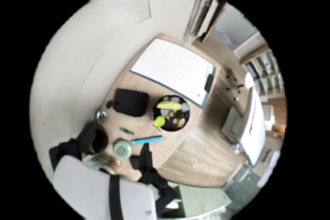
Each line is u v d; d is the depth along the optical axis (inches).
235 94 38.69
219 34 36.59
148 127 10.11
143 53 9.74
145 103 8.47
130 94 8.66
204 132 40.01
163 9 4.09
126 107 8.72
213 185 40.75
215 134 39.84
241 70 37.46
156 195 22.47
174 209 16.36
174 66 9.70
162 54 9.68
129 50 8.46
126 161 10.33
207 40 37.98
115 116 10.19
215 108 39.52
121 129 9.69
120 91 8.82
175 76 9.73
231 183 38.71
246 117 15.40
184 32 17.22
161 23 7.49
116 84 10.09
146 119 10.09
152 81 9.97
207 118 39.80
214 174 40.44
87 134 2.67
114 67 8.53
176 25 10.60
